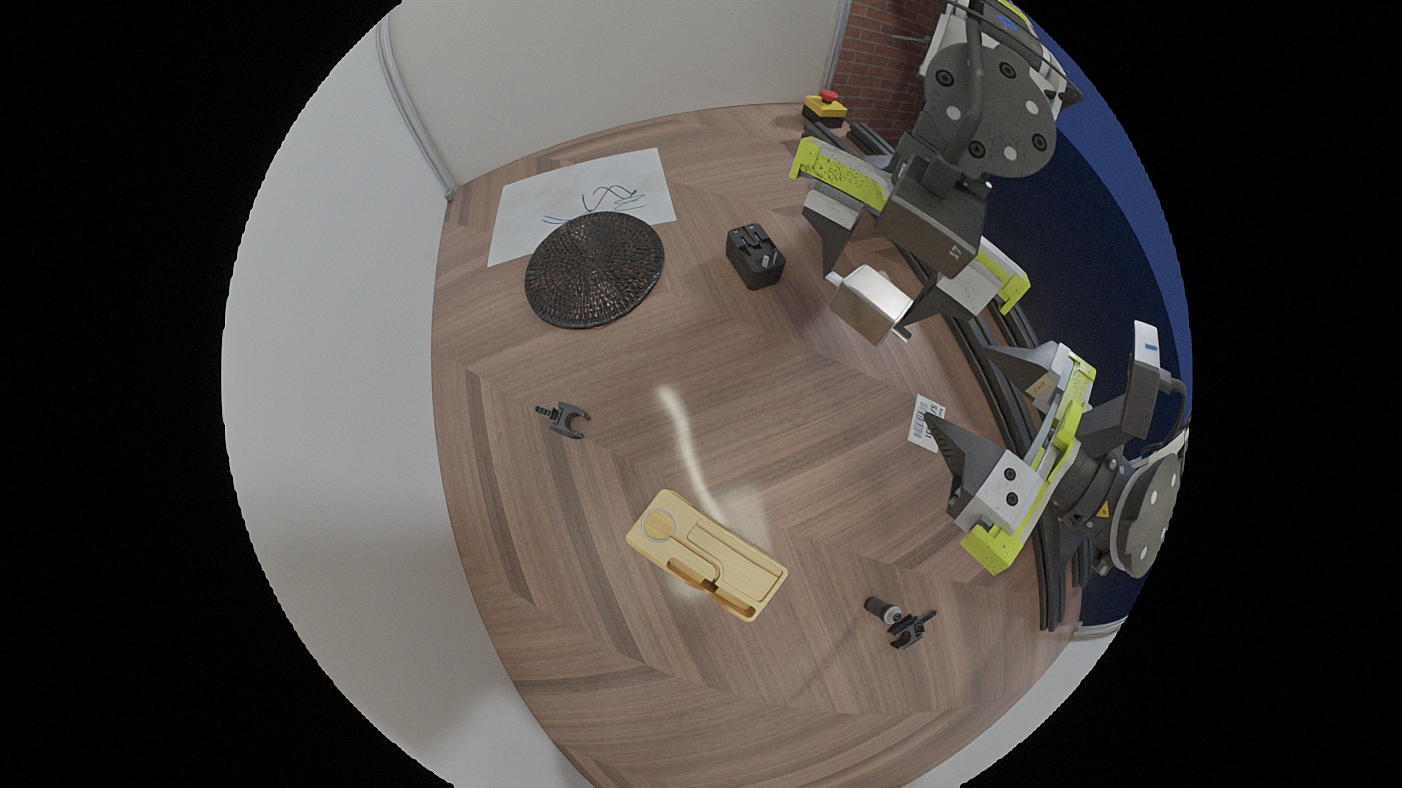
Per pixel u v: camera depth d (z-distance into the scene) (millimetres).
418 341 363
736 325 409
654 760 215
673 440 361
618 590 303
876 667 265
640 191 492
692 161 522
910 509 334
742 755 221
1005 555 111
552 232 451
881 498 339
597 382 381
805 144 194
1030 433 325
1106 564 68
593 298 411
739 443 361
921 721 217
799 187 504
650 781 195
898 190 108
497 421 362
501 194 502
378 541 186
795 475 349
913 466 351
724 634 289
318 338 170
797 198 493
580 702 247
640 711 248
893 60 886
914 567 309
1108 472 86
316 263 162
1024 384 186
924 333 413
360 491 188
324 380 174
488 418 362
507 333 402
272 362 98
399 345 317
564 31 329
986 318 428
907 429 367
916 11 580
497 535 316
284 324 116
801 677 267
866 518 332
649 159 524
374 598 142
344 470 175
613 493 339
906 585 302
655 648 281
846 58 879
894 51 835
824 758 210
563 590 299
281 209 76
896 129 1322
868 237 470
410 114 302
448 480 333
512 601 289
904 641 266
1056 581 240
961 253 105
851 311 240
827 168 199
